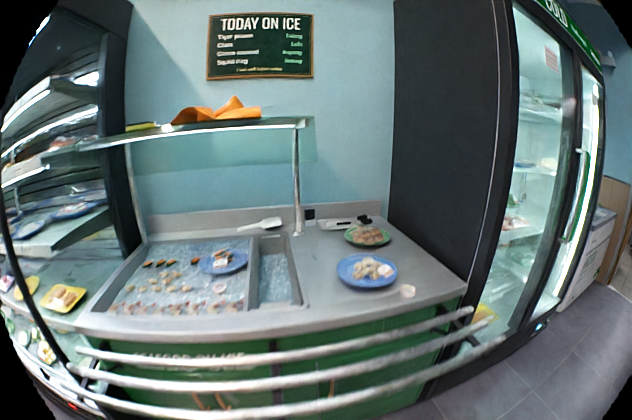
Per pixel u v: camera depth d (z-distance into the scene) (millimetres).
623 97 993
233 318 525
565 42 478
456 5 558
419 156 939
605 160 1489
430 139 854
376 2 920
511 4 394
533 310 919
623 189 1267
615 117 1214
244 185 1067
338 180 1173
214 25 789
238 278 777
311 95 1012
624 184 1247
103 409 370
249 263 800
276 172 1086
